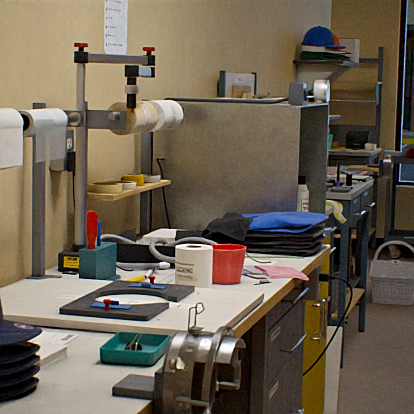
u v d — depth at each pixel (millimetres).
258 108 3755
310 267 3279
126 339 2196
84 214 3192
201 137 3822
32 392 1862
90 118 3160
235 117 3781
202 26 4516
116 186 3245
